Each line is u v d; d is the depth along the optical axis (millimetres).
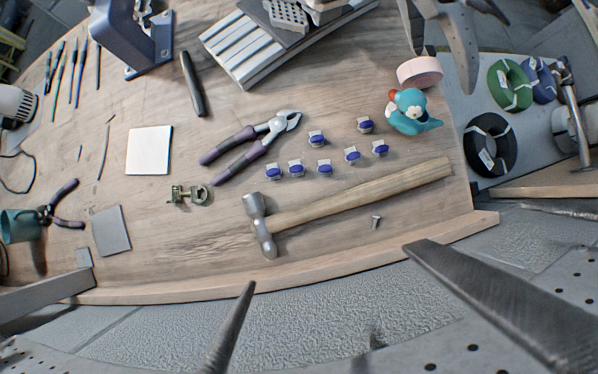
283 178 337
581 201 203
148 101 343
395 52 344
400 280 224
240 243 333
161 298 272
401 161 337
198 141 339
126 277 332
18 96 273
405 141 338
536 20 1287
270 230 314
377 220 327
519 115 582
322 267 274
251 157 321
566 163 397
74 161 340
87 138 341
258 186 337
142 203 336
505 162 522
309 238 334
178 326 208
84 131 342
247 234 334
